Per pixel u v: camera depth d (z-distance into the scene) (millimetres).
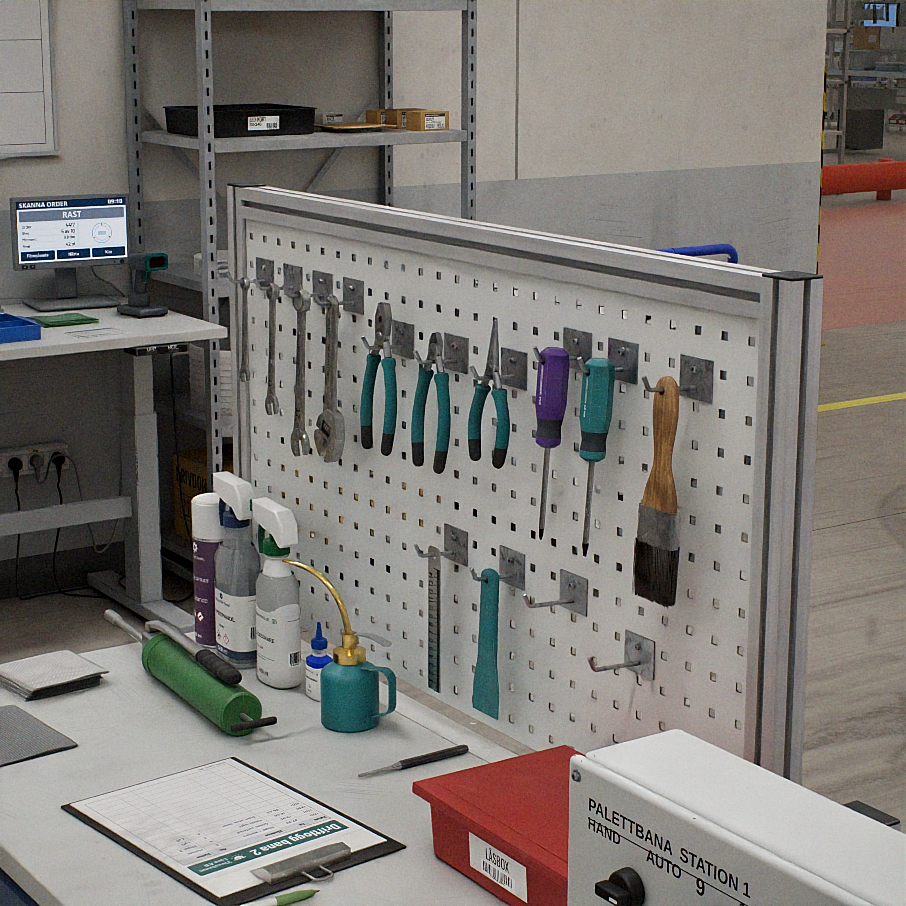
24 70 5591
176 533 6046
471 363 2246
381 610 2484
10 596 5883
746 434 1872
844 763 4631
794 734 1901
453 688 2365
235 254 2686
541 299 2119
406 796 2207
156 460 5608
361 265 2421
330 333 2432
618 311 2011
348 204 2438
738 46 7057
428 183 6433
